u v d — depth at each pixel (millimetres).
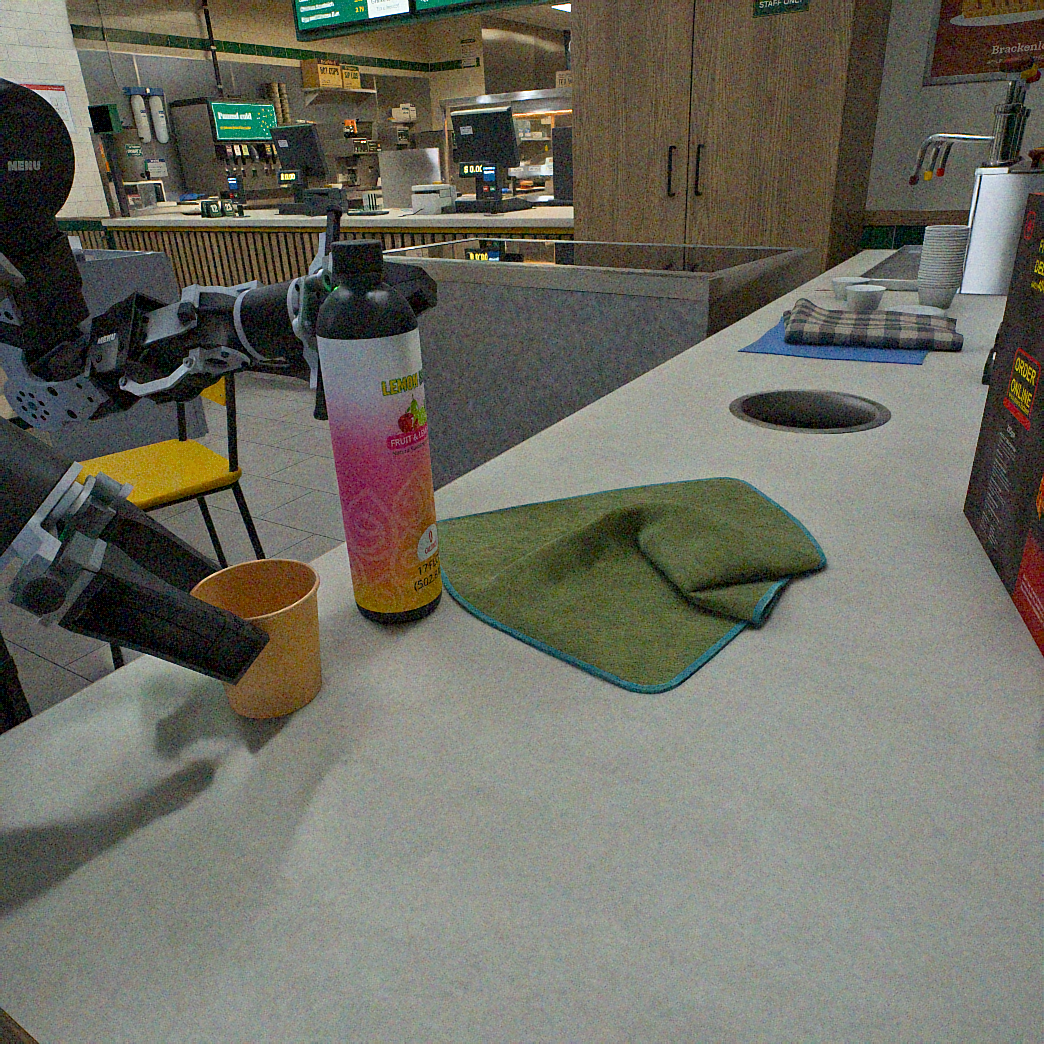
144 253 3150
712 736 364
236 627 342
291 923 283
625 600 474
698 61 2426
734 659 418
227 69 7680
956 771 337
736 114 2426
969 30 2471
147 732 384
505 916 282
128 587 301
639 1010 249
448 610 477
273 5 7978
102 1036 249
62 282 676
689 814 322
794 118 2347
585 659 420
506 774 347
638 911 282
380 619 463
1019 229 1302
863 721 369
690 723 373
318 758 362
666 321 1687
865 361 979
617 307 1751
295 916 286
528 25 10261
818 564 498
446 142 5925
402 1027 247
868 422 759
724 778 339
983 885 285
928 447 695
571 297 1820
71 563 289
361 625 465
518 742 366
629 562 518
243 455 3535
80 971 269
